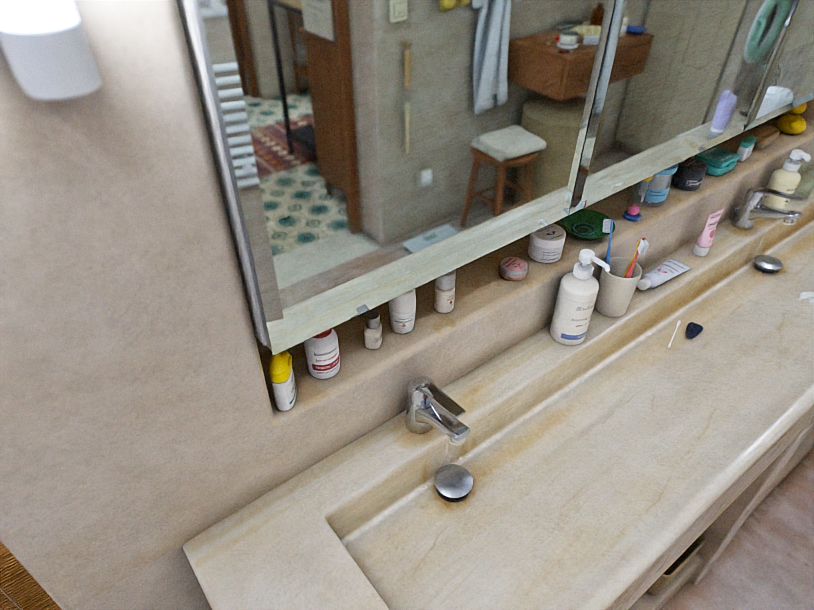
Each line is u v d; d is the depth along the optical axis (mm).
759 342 1152
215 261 579
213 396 673
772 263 1374
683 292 1246
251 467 785
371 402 882
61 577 676
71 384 553
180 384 634
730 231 1377
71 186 462
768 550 1682
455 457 964
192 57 486
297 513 812
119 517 682
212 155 526
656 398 1057
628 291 1090
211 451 720
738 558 1663
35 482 586
